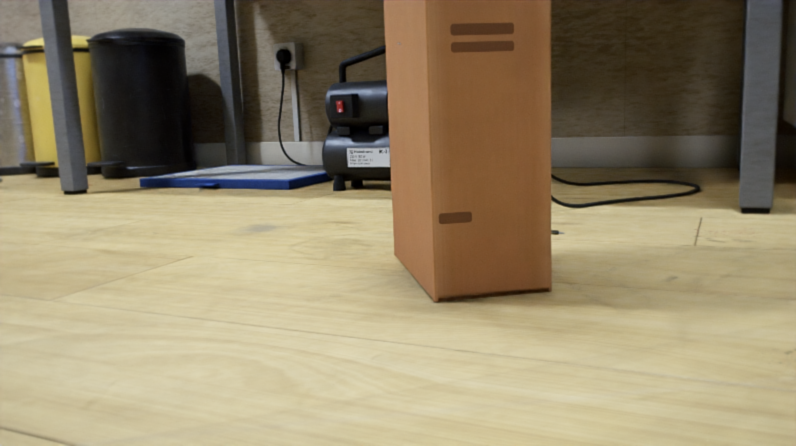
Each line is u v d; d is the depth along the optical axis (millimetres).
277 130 1971
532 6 555
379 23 1785
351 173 1356
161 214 1150
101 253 845
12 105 2033
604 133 1594
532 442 339
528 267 589
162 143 1845
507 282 588
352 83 1346
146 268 753
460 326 518
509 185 575
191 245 872
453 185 567
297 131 1934
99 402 407
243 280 683
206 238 916
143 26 2115
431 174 563
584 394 391
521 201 579
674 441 335
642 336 481
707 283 607
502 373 426
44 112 1922
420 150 592
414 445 341
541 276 593
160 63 1820
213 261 775
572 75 1602
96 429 372
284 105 1947
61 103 1447
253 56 1964
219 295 632
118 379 441
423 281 617
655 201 1076
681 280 619
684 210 984
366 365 448
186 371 450
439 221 569
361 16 1803
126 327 548
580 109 1607
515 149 571
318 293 625
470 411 376
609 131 1588
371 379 425
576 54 1591
